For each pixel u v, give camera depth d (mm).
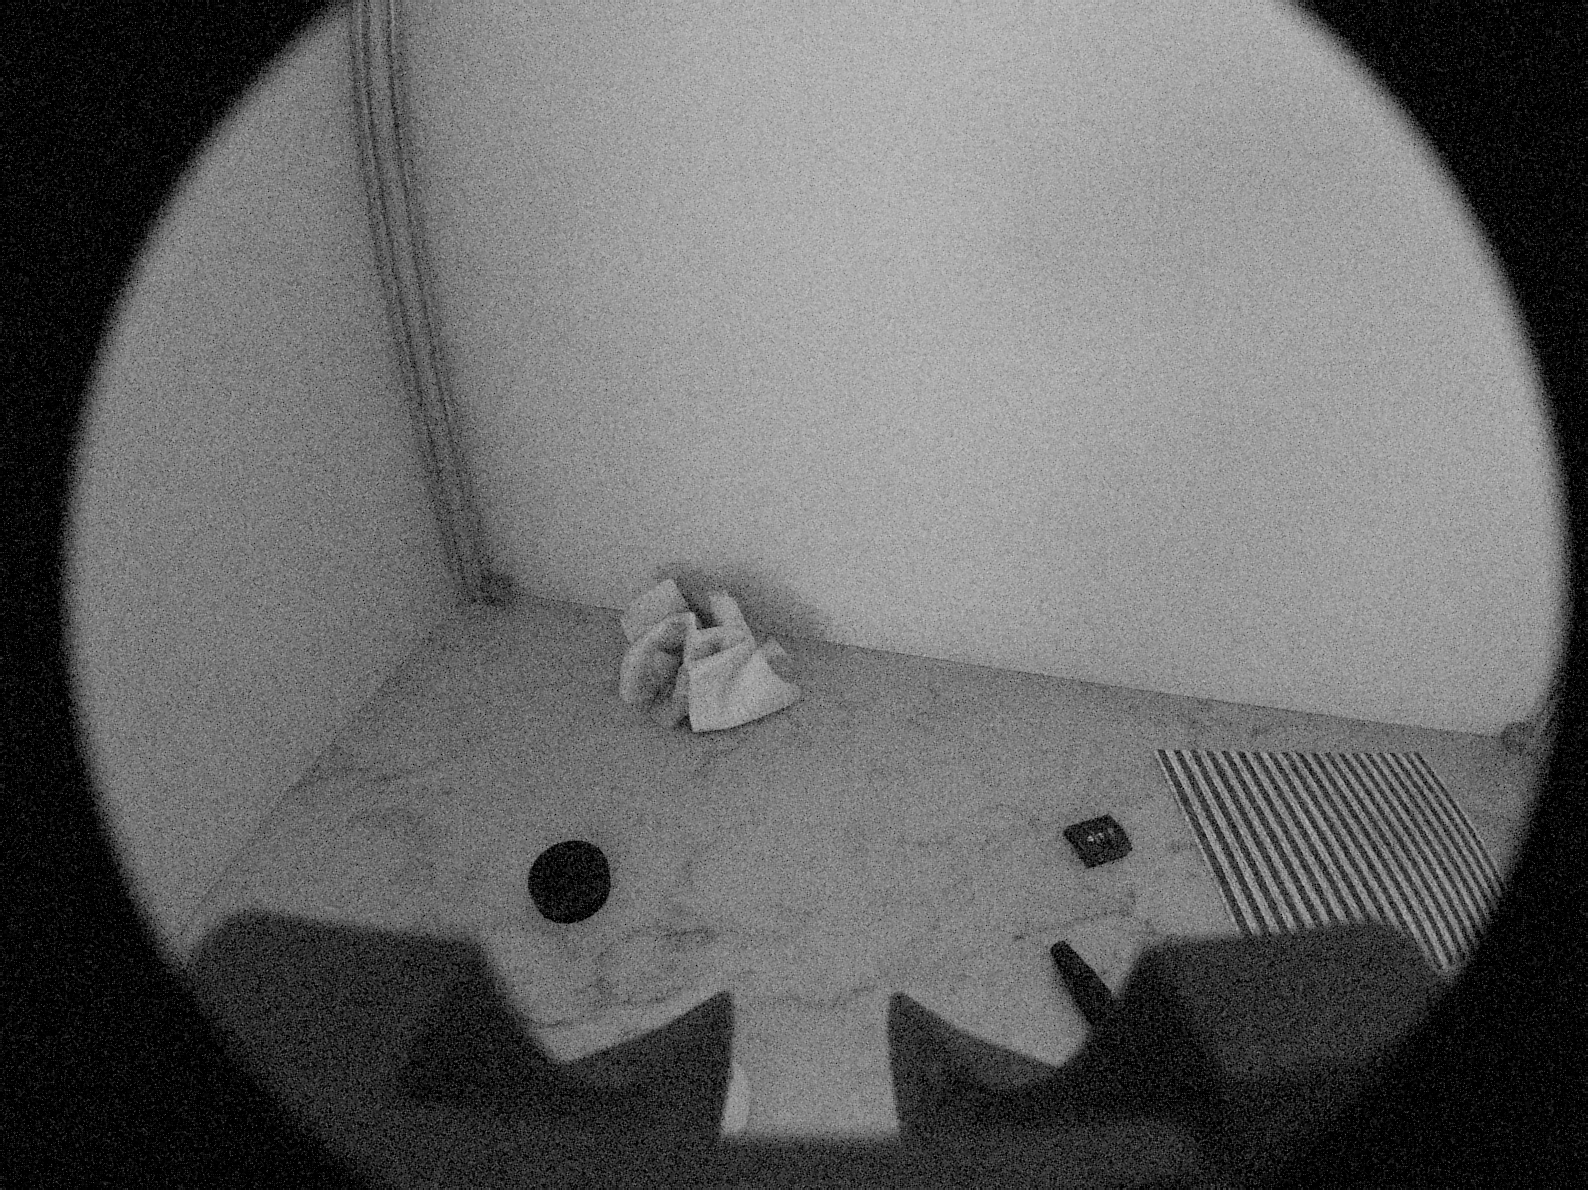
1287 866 538
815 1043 411
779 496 650
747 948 461
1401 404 508
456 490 669
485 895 472
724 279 542
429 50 460
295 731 523
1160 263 485
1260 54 391
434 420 622
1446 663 643
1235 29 386
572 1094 50
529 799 547
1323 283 470
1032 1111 54
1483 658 632
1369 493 557
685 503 670
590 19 441
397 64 461
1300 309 484
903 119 458
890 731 645
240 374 423
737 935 469
